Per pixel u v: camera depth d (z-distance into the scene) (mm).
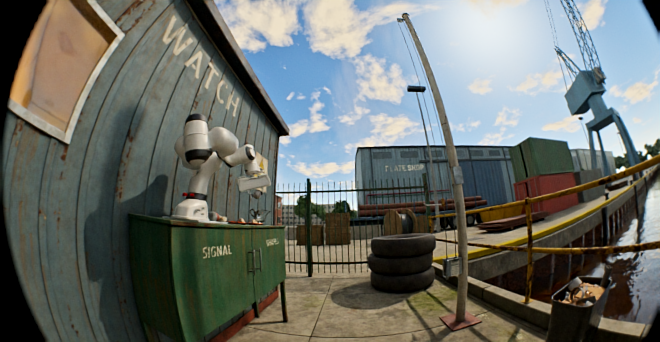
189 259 577
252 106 1928
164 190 796
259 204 2070
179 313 428
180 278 499
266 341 1116
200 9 787
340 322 1562
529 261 1016
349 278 3216
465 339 934
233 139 781
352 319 1621
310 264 3401
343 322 1561
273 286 1354
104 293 262
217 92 1284
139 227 514
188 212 725
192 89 996
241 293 898
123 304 339
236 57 1336
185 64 873
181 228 567
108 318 220
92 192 329
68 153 200
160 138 761
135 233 507
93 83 269
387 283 2353
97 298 213
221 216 1264
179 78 848
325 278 3245
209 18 889
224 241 848
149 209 667
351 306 1963
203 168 864
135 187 589
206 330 529
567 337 239
